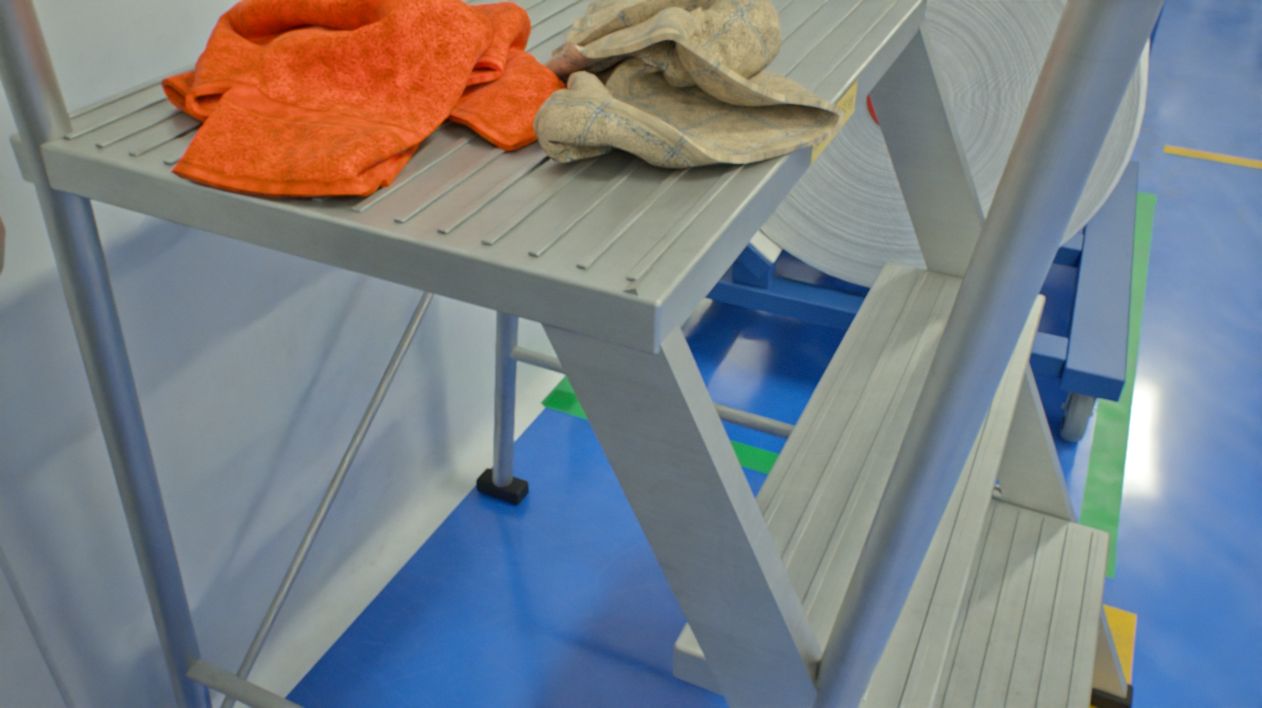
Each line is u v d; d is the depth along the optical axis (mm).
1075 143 349
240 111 579
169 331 930
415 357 1313
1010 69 1327
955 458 438
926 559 676
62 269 648
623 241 508
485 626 1262
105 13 793
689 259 494
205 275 953
